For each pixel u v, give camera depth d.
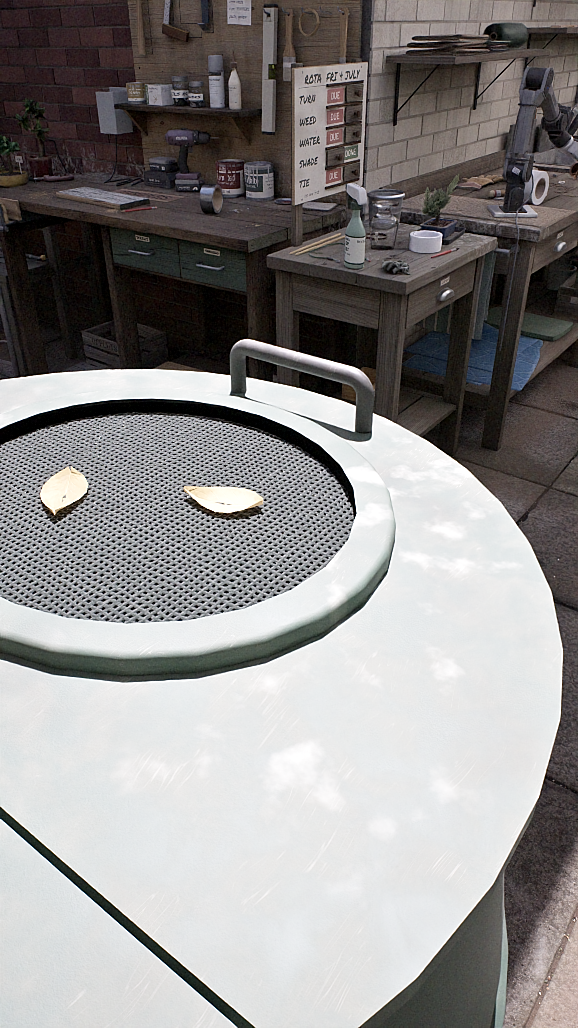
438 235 2.290
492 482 2.726
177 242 2.527
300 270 2.244
